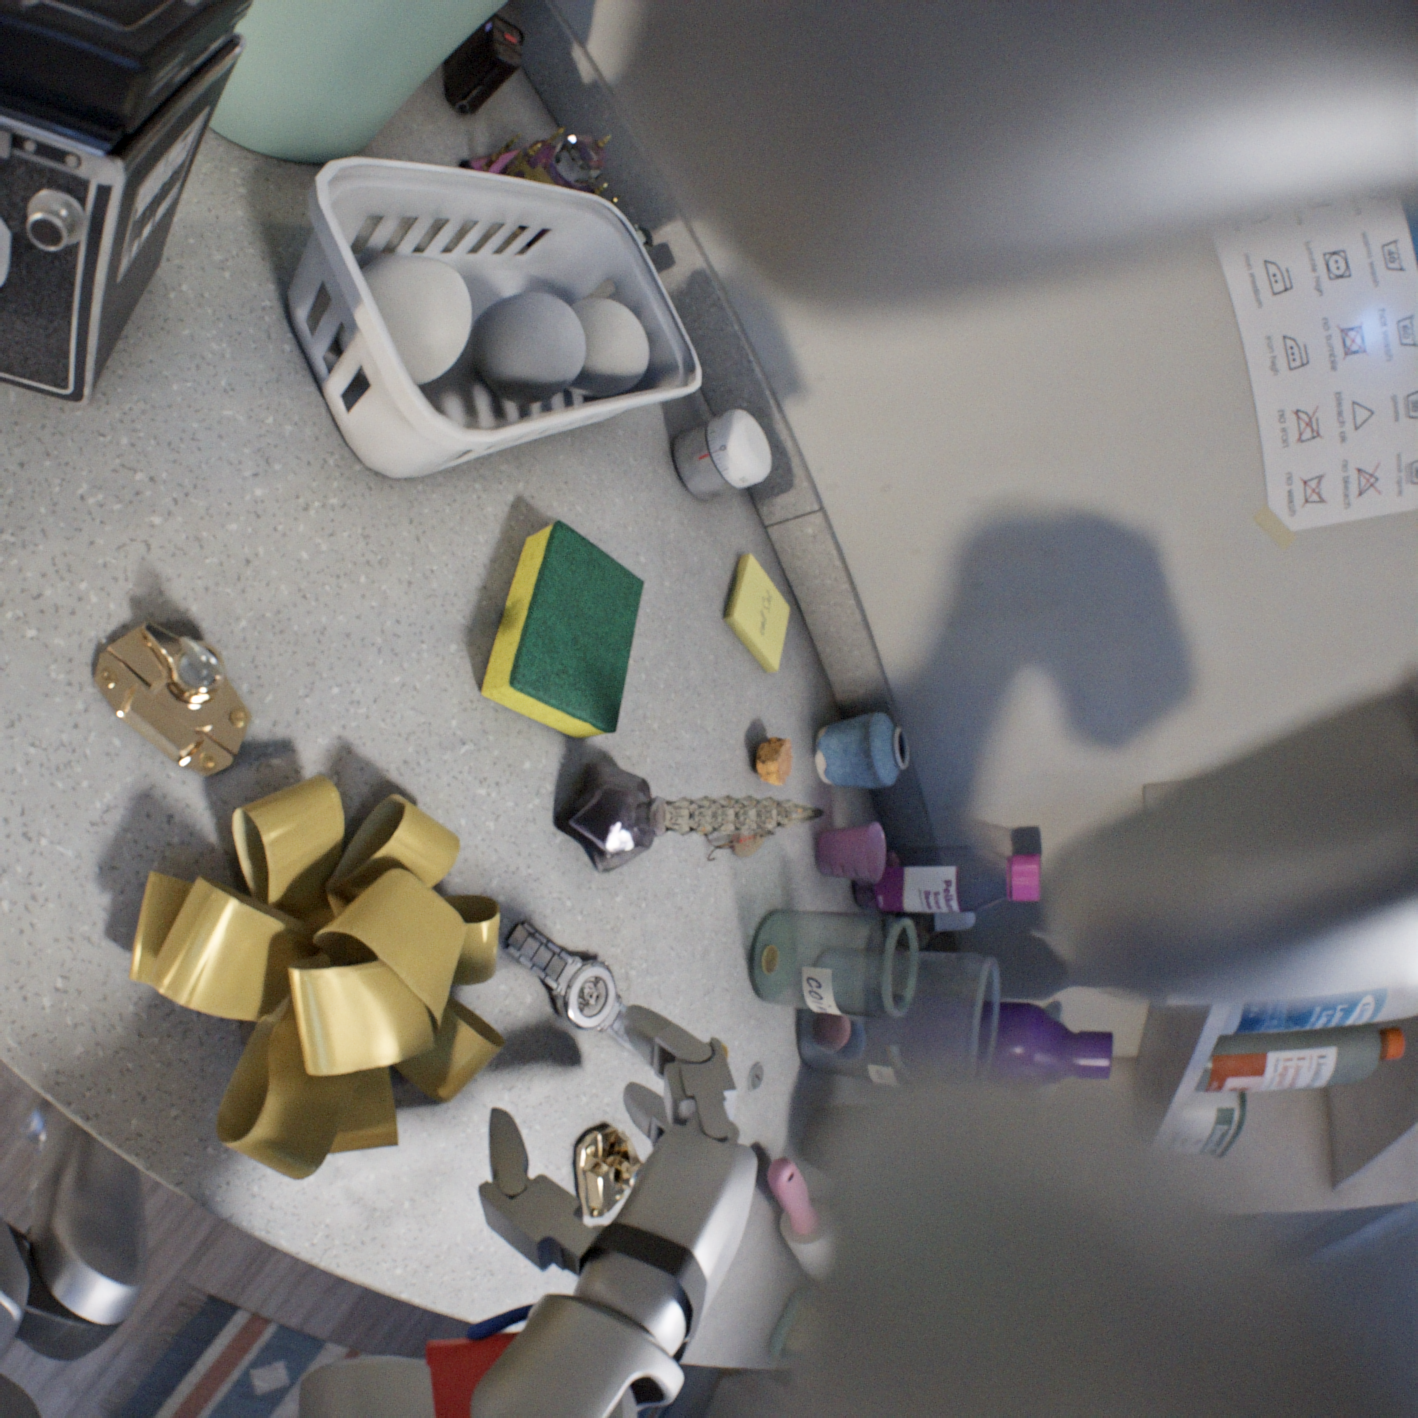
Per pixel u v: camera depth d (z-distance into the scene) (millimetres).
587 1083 298
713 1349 334
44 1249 153
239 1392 482
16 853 118
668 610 417
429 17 141
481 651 288
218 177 169
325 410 227
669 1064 230
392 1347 764
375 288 194
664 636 410
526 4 300
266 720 200
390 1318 793
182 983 127
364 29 134
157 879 147
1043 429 398
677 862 389
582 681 297
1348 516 282
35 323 96
